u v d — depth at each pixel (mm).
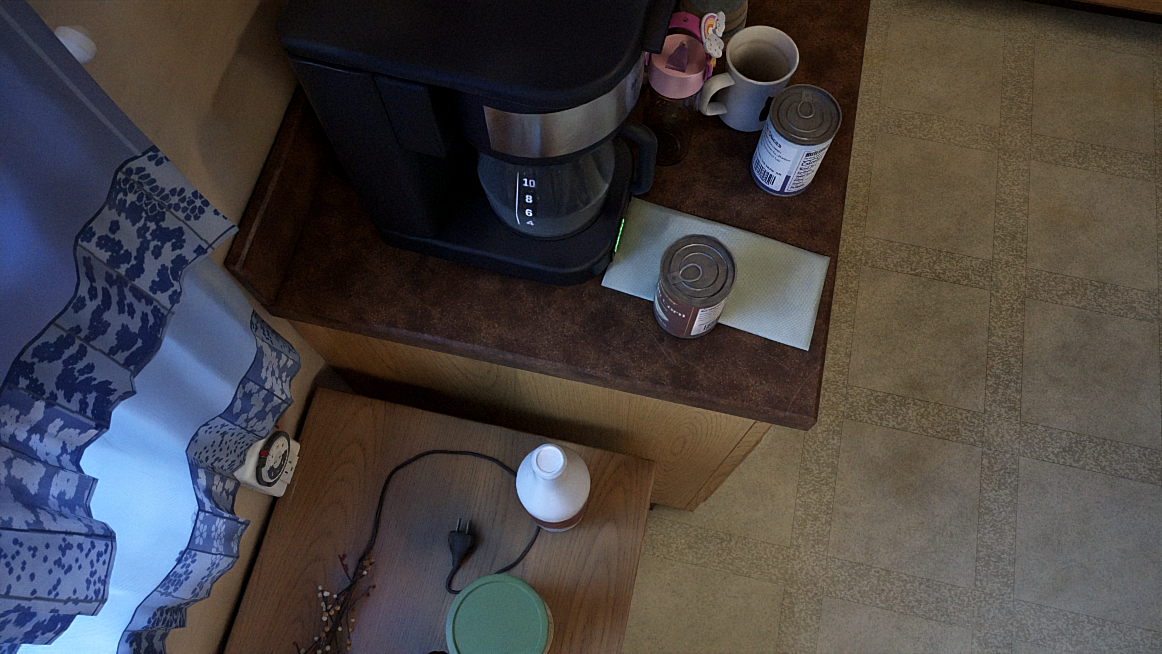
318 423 1095
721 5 976
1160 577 1691
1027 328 1884
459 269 939
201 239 600
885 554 1709
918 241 1963
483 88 605
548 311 920
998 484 1759
